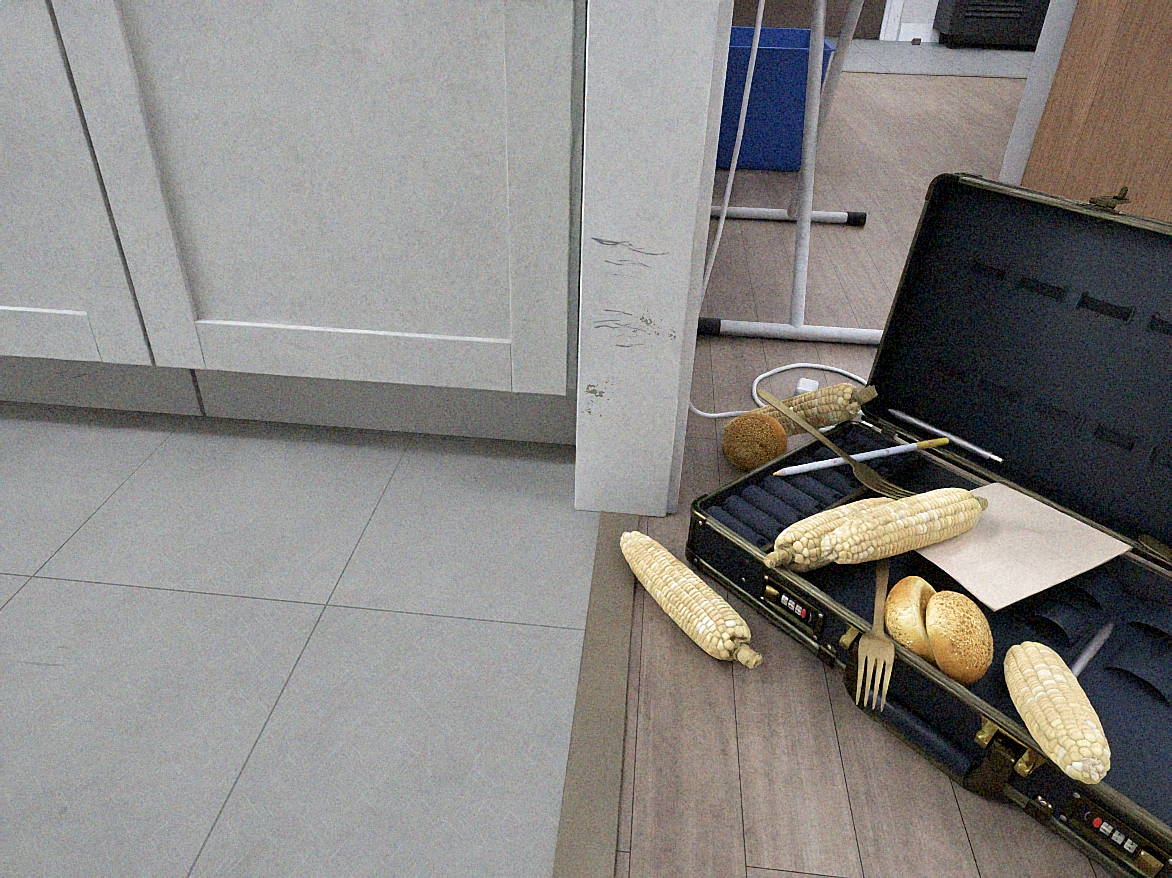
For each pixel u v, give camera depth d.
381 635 0.765
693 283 0.777
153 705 0.694
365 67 0.766
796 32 2.317
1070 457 0.819
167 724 0.678
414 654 0.746
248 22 0.756
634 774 0.647
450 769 0.647
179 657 0.738
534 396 1.011
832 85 1.463
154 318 0.930
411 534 0.888
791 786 0.641
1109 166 1.385
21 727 0.673
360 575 0.833
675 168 0.714
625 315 0.793
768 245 1.682
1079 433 0.808
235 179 0.839
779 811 0.623
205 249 0.885
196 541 0.872
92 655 0.738
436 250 0.856
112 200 0.858
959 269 0.865
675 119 0.692
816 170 2.180
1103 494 0.803
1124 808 0.552
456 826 0.607
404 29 0.745
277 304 0.912
